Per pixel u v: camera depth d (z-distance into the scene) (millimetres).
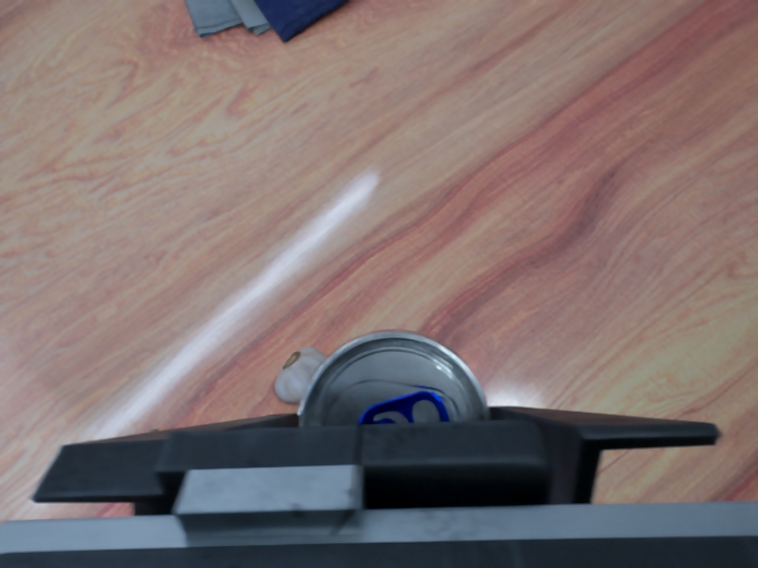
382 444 79
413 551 70
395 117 656
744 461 531
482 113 653
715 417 543
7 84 689
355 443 79
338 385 171
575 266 594
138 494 80
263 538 74
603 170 625
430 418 169
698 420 543
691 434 83
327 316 588
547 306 582
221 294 599
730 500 521
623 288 585
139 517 78
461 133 646
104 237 624
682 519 72
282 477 75
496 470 76
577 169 627
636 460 535
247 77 680
